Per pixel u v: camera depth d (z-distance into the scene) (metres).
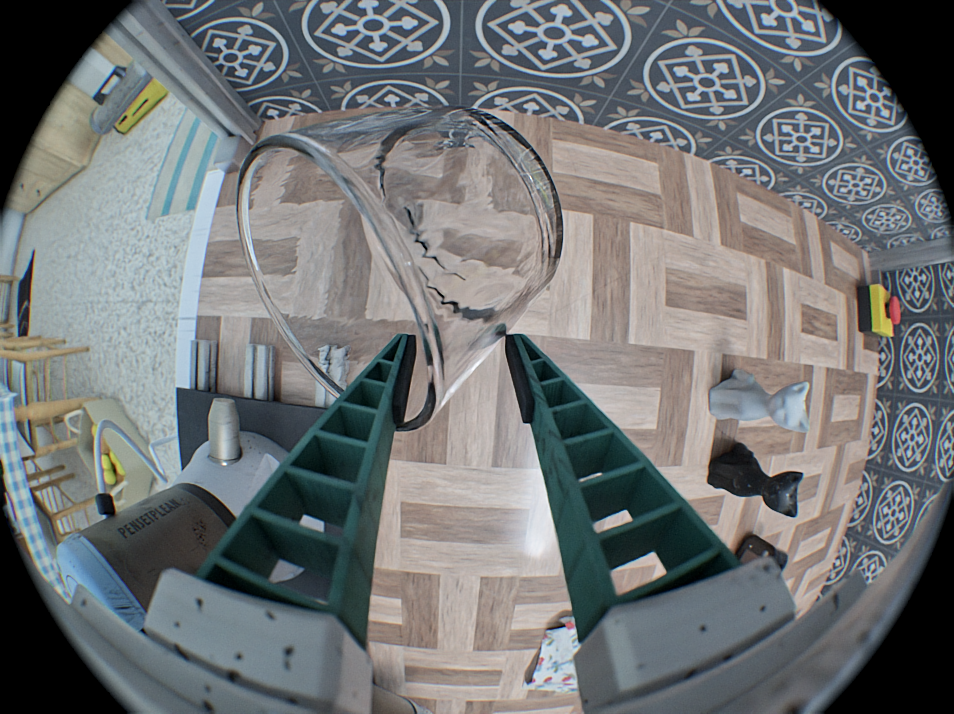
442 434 0.286
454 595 0.289
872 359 0.313
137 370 0.968
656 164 0.289
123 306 0.958
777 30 0.082
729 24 0.105
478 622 0.291
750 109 0.184
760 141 0.220
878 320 0.260
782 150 0.215
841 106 0.105
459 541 0.288
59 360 0.927
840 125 0.127
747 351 0.297
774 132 0.196
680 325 0.293
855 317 0.308
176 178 0.955
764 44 0.104
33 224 0.847
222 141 0.244
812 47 0.072
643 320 0.291
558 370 0.080
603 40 0.169
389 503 0.285
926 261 0.155
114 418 0.886
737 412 0.256
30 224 0.839
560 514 0.051
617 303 0.290
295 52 0.180
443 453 0.286
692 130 0.249
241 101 0.223
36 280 0.884
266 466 0.227
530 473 0.289
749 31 0.100
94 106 0.675
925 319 0.184
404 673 0.289
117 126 0.811
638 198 0.289
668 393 0.293
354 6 0.143
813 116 0.143
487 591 0.290
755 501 0.302
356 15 0.153
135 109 0.817
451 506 0.287
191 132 0.950
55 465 0.924
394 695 0.138
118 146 0.919
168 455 0.981
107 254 0.943
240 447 0.224
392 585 0.287
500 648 0.293
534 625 0.293
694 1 0.099
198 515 0.148
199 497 0.163
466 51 0.201
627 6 0.128
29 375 0.513
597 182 0.287
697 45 0.141
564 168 0.286
